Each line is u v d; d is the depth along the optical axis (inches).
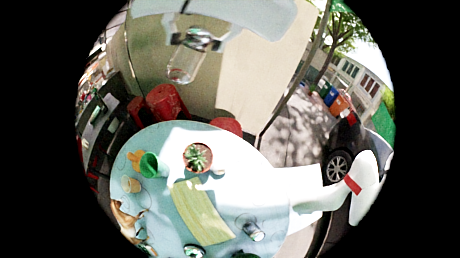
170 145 11.05
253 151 13.03
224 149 12.51
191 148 8.05
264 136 49.93
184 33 17.58
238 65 25.40
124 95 39.52
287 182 13.05
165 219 4.37
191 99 40.49
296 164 41.58
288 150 46.72
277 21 2.31
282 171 14.42
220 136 13.65
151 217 3.53
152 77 33.54
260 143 47.00
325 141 56.89
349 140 24.65
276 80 25.83
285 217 6.75
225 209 7.49
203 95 37.62
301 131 58.19
